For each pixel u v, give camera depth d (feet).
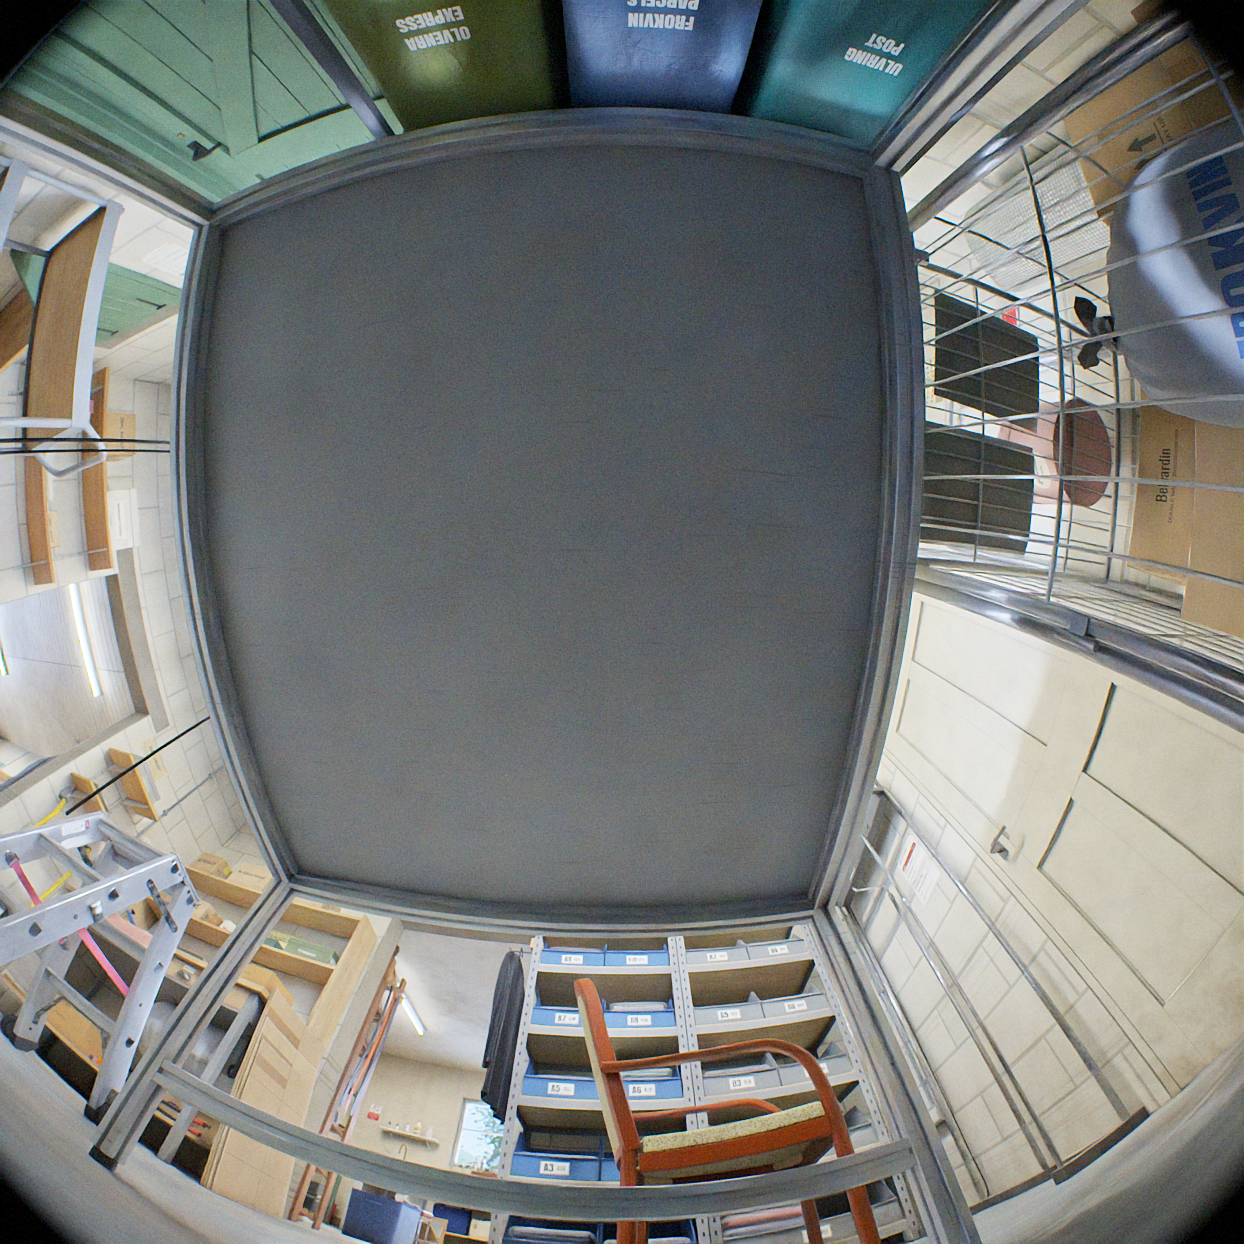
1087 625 1.119
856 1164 0.926
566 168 1.478
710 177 1.498
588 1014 3.345
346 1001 5.718
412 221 1.525
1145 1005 1.469
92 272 1.567
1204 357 0.626
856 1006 1.721
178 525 1.739
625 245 1.609
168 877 2.584
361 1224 3.629
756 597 2.047
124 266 2.452
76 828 2.270
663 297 1.683
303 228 1.475
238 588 1.987
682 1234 2.547
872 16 0.636
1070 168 1.266
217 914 6.705
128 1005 1.678
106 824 2.608
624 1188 0.955
